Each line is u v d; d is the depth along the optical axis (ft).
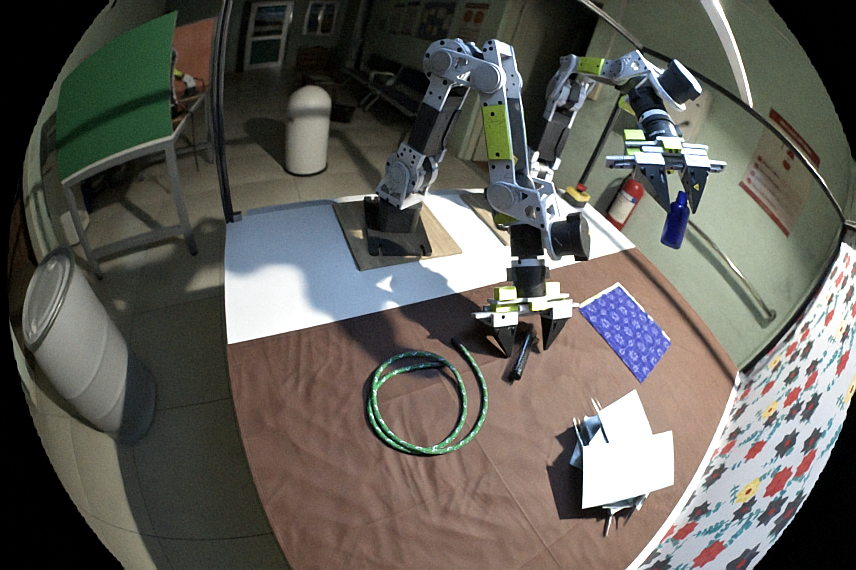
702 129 3.885
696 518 0.805
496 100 1.278
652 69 1.051
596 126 6.074
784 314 2.895
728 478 0.872
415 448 1.164
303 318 1.541
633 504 1.029
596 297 2.273
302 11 17.771
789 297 2.778
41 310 0.803
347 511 0.928
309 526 0.833
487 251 2.349
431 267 2.069
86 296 1.593
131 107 2.296
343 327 1.567
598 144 3.273
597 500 1.017
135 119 2.490
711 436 1.453
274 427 1.094
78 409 1.247
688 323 2.397
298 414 1.173
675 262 5.161
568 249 1.441
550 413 1.465
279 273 1.710
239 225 1.909
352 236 2.056
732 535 0.382
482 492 1.105
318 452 1.079
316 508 0.900
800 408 0.589
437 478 1.122
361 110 13.228
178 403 2.989
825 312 0.767
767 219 3.097
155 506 1.722
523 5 6.887
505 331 1.581
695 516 0.833
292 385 1.262
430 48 1.309
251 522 2.300
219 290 4.549
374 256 1.967
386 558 0.811
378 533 0.888
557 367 1.699
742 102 1.487
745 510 0.459
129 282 3.885
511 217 1.657
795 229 2.501
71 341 1.201
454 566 0.828
